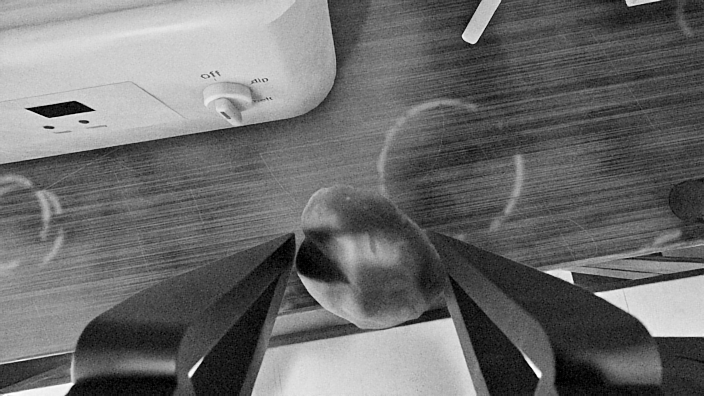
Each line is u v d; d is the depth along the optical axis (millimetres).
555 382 68
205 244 355
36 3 218
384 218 112
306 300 345
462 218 350
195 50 225
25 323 351
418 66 371
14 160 357
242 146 366
